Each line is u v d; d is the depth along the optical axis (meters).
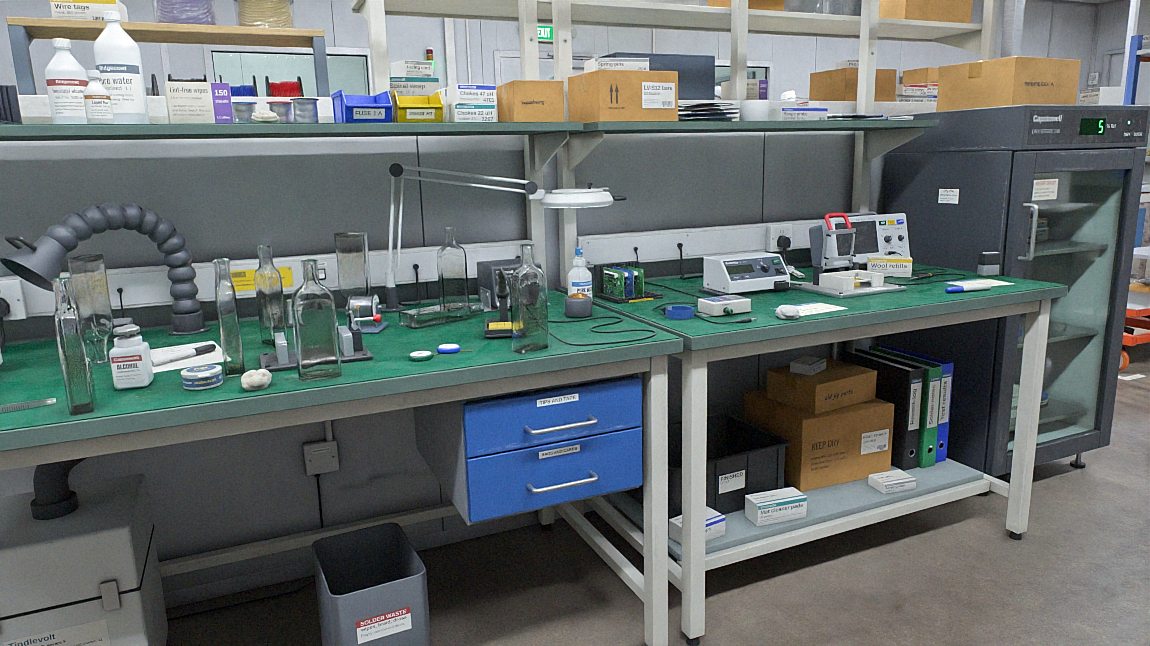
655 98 1.990
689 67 2.457
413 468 2.197
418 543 2.245
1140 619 1.833
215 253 1.885
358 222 2.012
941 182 2.476
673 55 2.426
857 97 2.583
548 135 2.004
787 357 2.696
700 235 2.363
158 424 1.194
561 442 1.543
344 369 1.394
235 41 2.016
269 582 2.085
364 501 2.154
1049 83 2.385
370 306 1.700
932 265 2.543
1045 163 2.265
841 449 2.201
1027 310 2.050
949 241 2.472
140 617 1.536
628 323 1.717
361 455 2.127
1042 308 2.068
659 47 7.670
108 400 1.243
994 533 2.261
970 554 2.147
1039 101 2.379
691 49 7.822
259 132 1.584
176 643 1.840
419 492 2.218
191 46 6.011
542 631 1.848
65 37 1.889
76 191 1.744
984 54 2.931
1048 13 9.840
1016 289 2.004
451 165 2.086
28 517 1.547
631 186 2.323
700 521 1.712
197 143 1.827
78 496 1.641
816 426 2.155
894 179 2.651
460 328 1.712
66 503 1.552
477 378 1.399
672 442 2.273
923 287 2.069
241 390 1.279
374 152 1.997
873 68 2.542
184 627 1.903
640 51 7.593
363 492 2.149
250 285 1.857
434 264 2.036
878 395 2.370
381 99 1.802
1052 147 2.265
